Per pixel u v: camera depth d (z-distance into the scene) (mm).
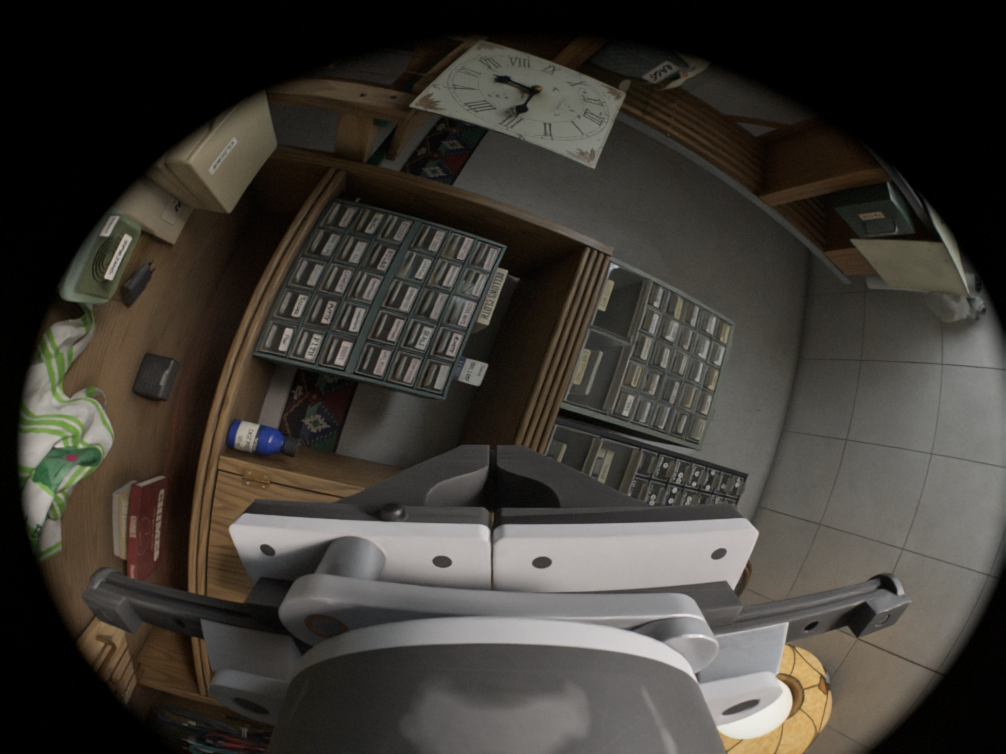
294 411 779
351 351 560
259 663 52
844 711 718
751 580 1238
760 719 651
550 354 630
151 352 472
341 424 819
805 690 728
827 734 714
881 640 747
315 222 484
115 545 452
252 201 559
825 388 1174
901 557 798
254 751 474
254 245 645
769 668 54
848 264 811
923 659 598
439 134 746
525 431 639
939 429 776
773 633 62
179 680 504
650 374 780
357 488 565
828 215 817
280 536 62
